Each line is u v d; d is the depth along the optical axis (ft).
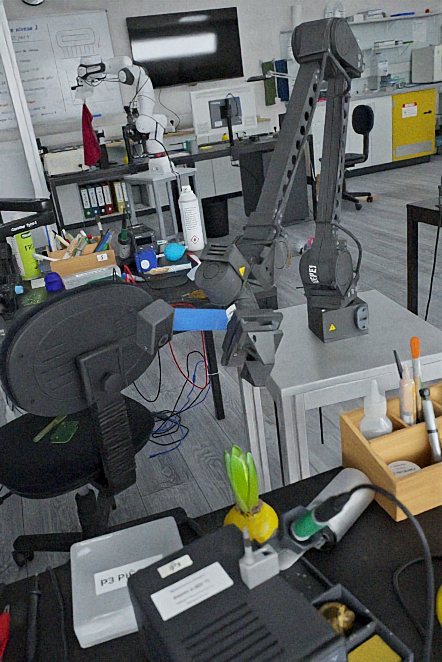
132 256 6.257
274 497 2.510
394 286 11.435
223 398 8.246
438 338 3.676
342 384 3.423
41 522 6.285
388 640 1.735
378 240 14.483
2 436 4.964
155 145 13.185
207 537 1.858
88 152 14.492
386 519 2.306
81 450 4.603
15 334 3.625
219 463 6.855
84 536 5.298
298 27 3.259
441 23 24.108
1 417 8.554
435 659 1.750
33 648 1.928
